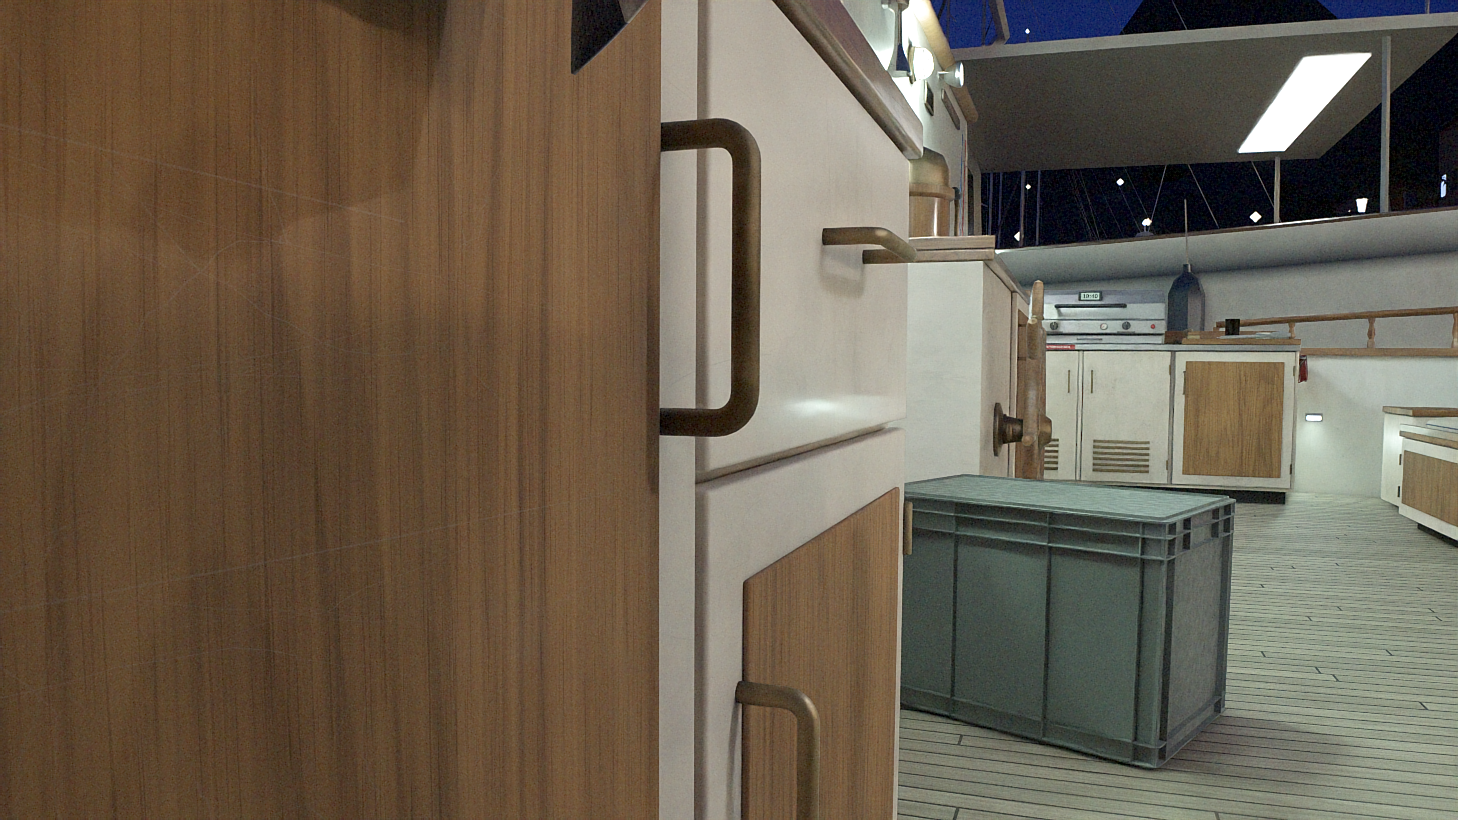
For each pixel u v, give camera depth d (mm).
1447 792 1529
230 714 189
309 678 210
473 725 268
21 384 149
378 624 231
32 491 151
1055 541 1741
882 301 815
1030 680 1783
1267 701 1981
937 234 2642
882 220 808
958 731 1828
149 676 172
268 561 198
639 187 360
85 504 160
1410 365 5122
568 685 319
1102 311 5178
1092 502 1837
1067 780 1604
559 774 314
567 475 315
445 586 255
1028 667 1784
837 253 665
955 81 4996
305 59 204
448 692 257
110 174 162
